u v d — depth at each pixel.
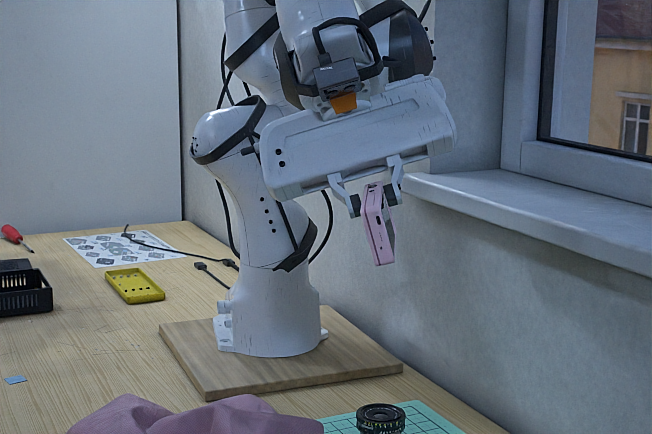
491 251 1.264
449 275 1.364
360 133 0.944
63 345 1.546
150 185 2.476
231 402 1.280
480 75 1.395
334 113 0.949
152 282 1.864
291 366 1.422
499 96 1.418
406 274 1.477
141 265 2.035
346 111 0.947
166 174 2.489
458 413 1.300
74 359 1.485
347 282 1.671
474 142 1.414
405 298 1.487
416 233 1.439
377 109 0.955
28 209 2.349
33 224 2.362
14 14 2.244
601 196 1.235
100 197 2.424
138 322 1.664
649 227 1.058
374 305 1.585
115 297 1.807
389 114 0.951
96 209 2.425
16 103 2.286
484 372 1.304
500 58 1.405
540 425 1.200
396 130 0.938
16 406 1.308
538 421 1.203
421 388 1.385
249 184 1.400
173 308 1.744
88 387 1.376
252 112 1.383
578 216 1.111
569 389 1.141
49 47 2.294
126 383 1.392
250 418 1.110
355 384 1.397
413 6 1.390
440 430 1.240
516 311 1.225
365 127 0.946
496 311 1.266
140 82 2.410
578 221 1.084
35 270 1.821
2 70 2.257
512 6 1.378
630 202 1.198
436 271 1.396
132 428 1.110
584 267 1.098
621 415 1.063
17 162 2.315
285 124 0.955
